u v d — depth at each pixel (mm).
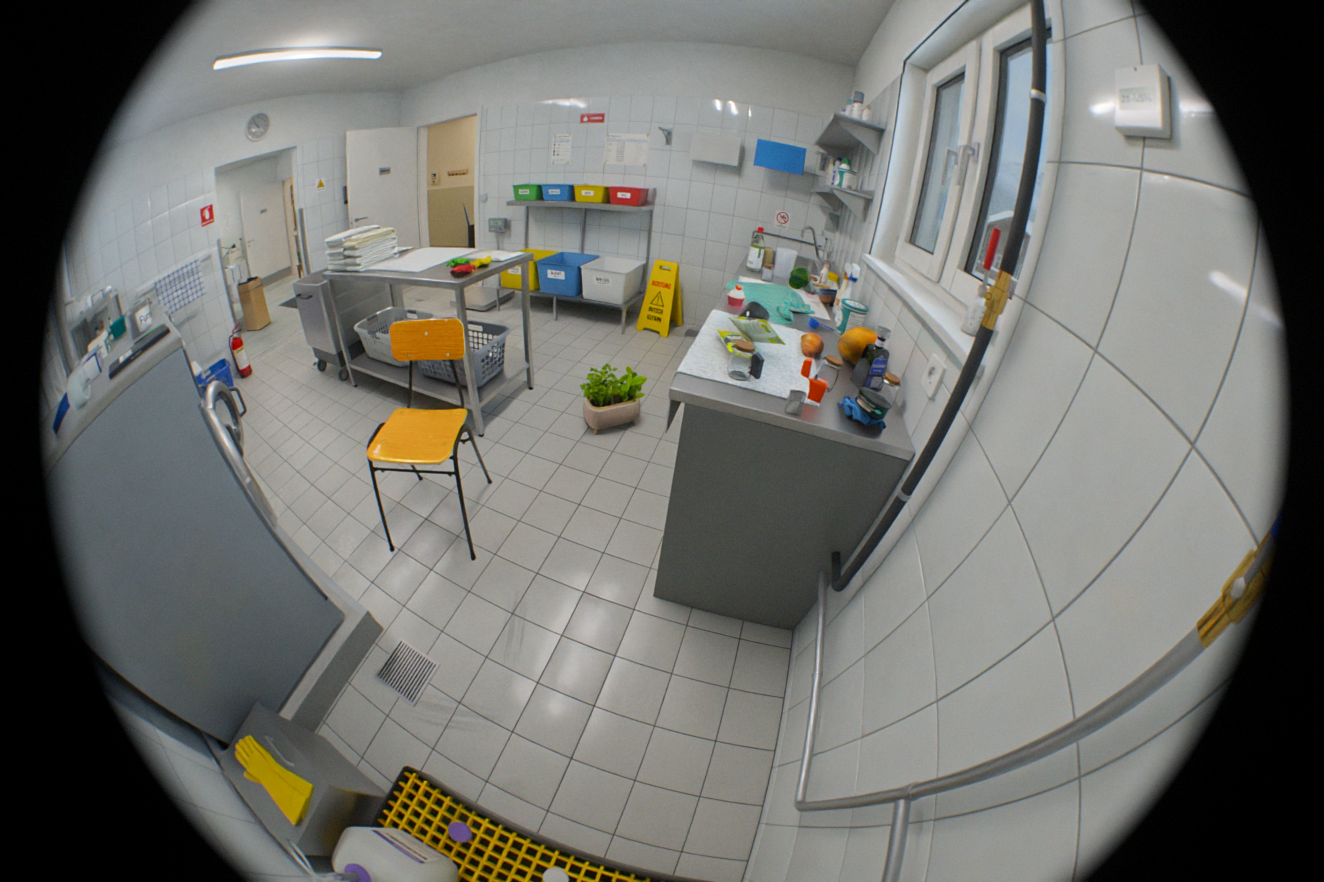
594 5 1555
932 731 350
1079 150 226
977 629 376
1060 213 308
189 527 357
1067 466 295
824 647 934
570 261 3566
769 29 1718
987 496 466
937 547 575
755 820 689
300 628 688
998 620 339
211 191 1242
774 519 1003
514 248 3702
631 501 1779
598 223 3348
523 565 1415
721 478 978
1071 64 159
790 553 1057
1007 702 246
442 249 2029
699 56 2283
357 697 784
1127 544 166
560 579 1392
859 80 1844
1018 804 122
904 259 1301
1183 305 106
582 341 3102
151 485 255
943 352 724
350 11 797
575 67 2530
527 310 2141
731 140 2535
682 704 1035
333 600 931
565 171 3135
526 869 433
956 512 547
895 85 1086
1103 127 158
